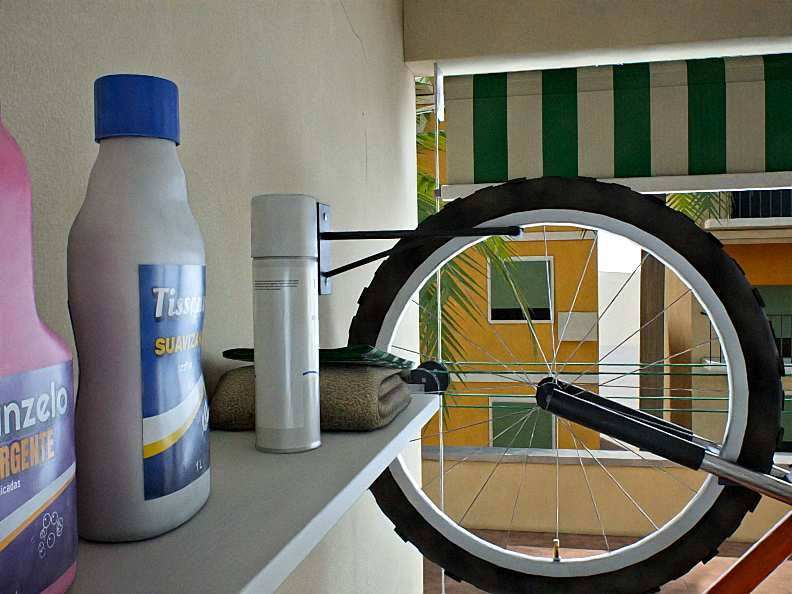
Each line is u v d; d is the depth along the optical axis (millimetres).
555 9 1778
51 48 565
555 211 1173
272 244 643
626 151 1776
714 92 1734
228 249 863
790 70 1706
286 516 477
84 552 419
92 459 427
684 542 1152
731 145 1730
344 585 1306
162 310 440
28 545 323
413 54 1847
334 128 1276
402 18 1843
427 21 1838
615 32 1752
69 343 582
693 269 1137
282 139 1035
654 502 5426
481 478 5668
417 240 1170
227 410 738
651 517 5433
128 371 432
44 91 557
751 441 1124
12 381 313
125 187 440
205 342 805
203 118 806
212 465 610
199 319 491
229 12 872
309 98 1149
